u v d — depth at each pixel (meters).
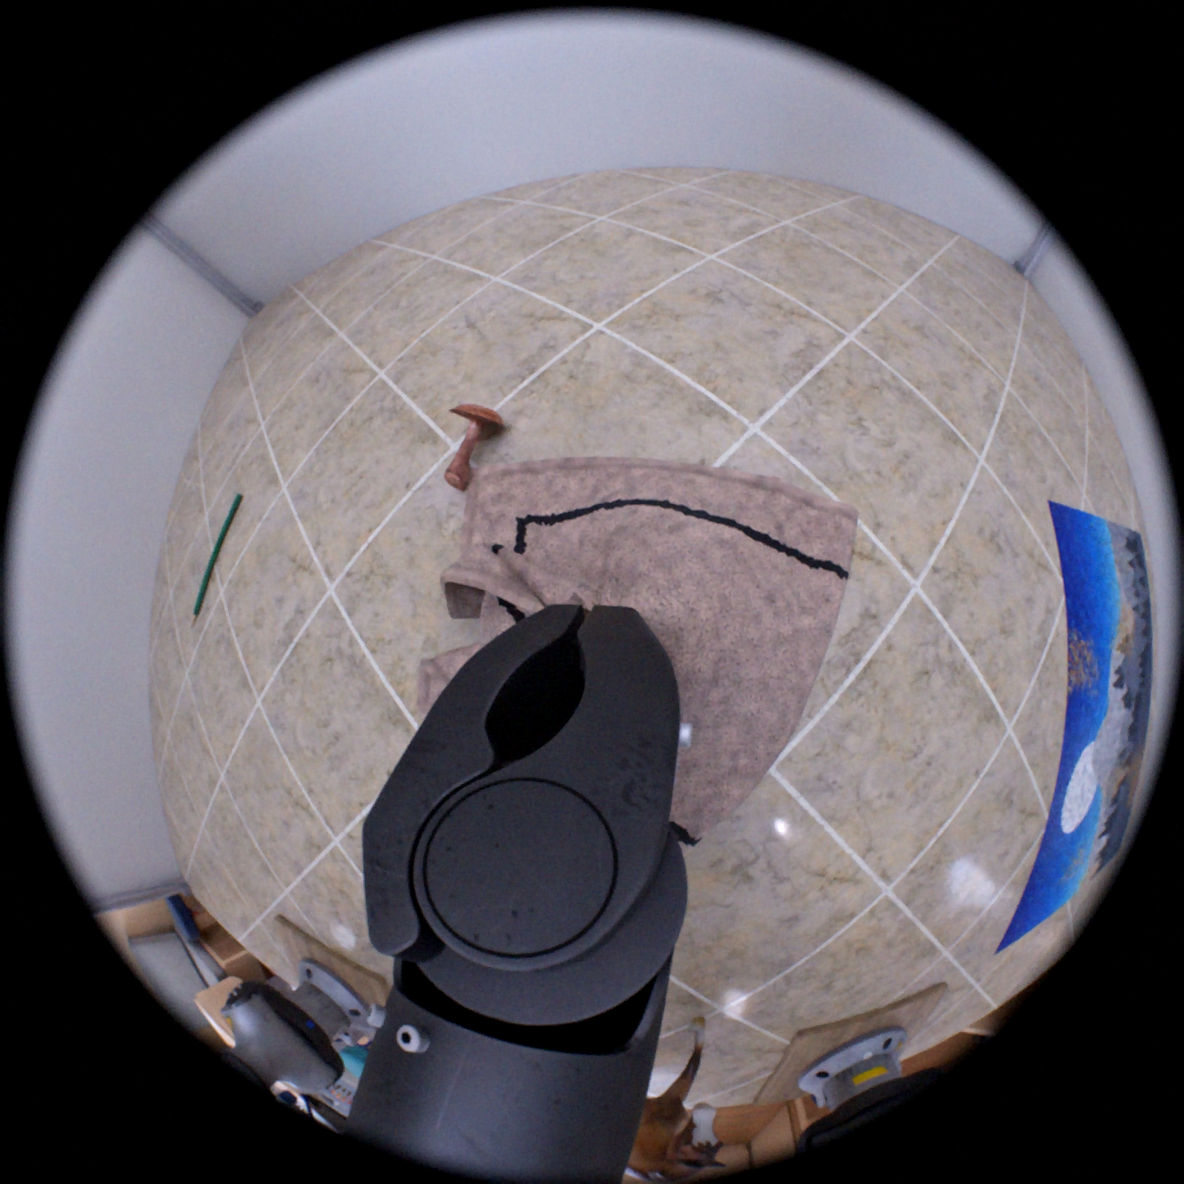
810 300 0.218
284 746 0.236
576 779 0.073
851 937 0.148
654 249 0.250
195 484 0.334
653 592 0.150
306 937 0.202
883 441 0.194
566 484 0.220
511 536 0.221
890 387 0.198
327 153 0.167
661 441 0.219
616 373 0.232
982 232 0.163
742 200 0.251
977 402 0.181
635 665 0.103
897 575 0.182
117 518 0.248
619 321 0.239
